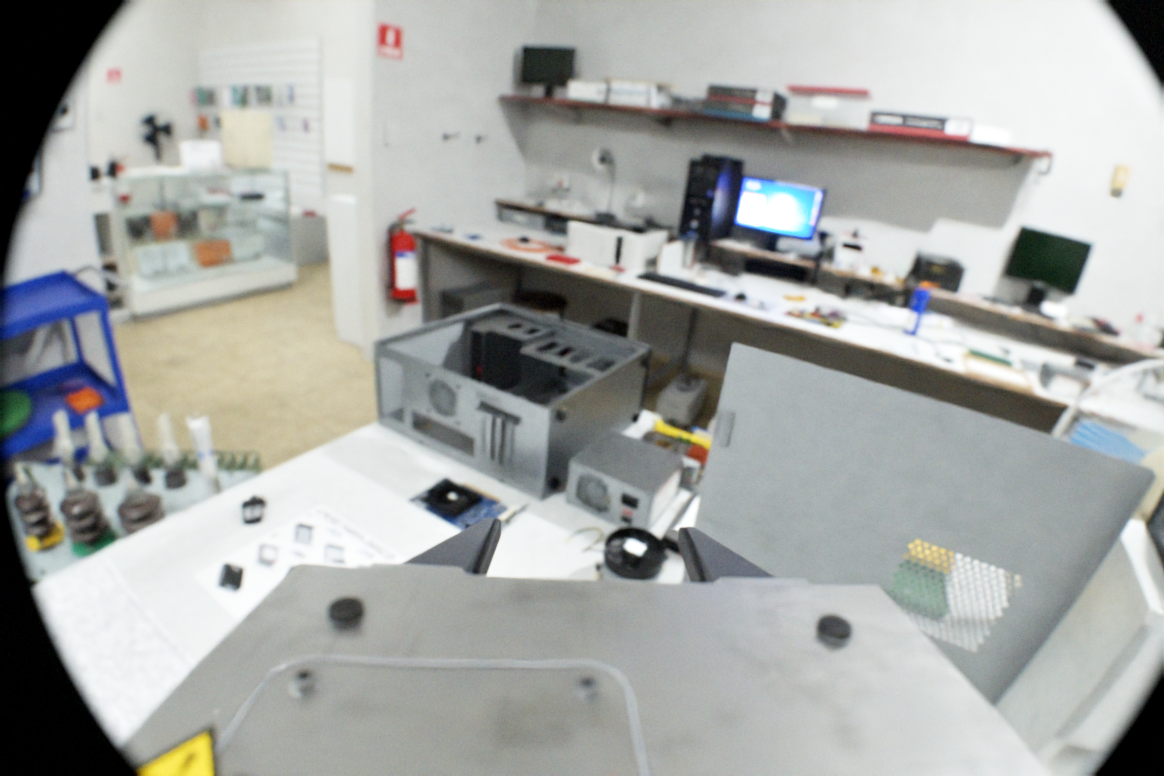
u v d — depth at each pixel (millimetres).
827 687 77
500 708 70
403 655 79
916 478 480
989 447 438
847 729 68
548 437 858
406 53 2623
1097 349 2469
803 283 2969
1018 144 2372
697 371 3597
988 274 2628
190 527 733
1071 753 544
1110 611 446
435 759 60
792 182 2957
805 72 2731
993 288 2636
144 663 522
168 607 603
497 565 765
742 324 3355
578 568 780
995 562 469
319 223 4921
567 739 65
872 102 2638
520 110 3521
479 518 849
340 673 73
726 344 3447
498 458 925
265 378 2811
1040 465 422
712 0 2834
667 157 3250
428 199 3082
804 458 528
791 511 558
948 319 2485
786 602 100
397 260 2861
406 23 2558
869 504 512
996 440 433
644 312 3658
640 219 3176
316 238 4943
